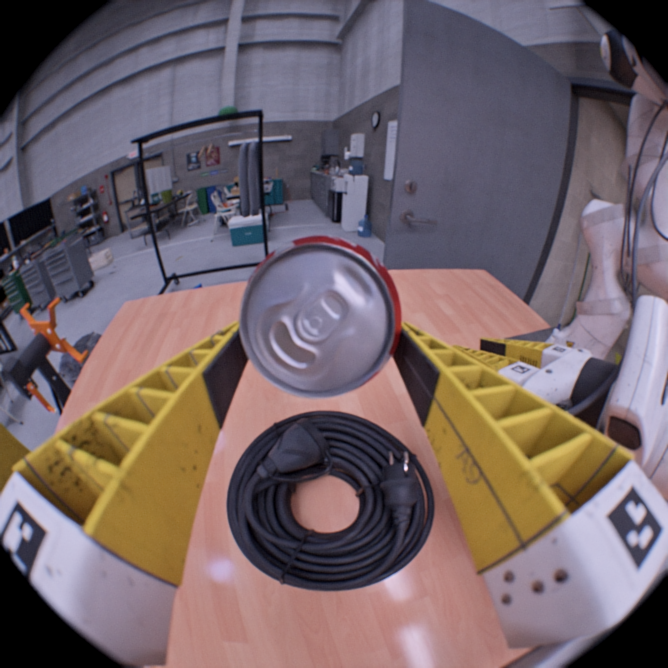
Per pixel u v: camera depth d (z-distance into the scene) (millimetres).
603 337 277
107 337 447
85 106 1970
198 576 146
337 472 273
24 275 1392
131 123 3359
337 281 77
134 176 4496
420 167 845
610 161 903
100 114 2534
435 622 117
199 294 615
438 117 699
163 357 421
